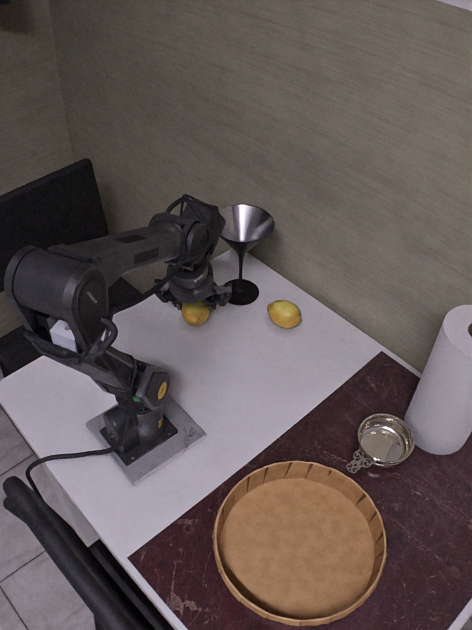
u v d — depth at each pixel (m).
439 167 0.759
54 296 0.493
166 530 0.755
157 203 1.438
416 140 0.766
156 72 1.157
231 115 1.047
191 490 0.803
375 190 0.873
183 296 0.879
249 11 0.873
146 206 1.492
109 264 0.565
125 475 0.812
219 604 0.682
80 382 0.941
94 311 0.527
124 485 0.805
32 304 0.510
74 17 1.295
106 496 0.791
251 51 0.920
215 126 1.100
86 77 1.398
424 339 0.949
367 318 1.039
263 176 1.067
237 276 1.145
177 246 0.717
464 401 0.744
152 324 1.043
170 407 0.899
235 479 0.815
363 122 0.822
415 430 0.846
